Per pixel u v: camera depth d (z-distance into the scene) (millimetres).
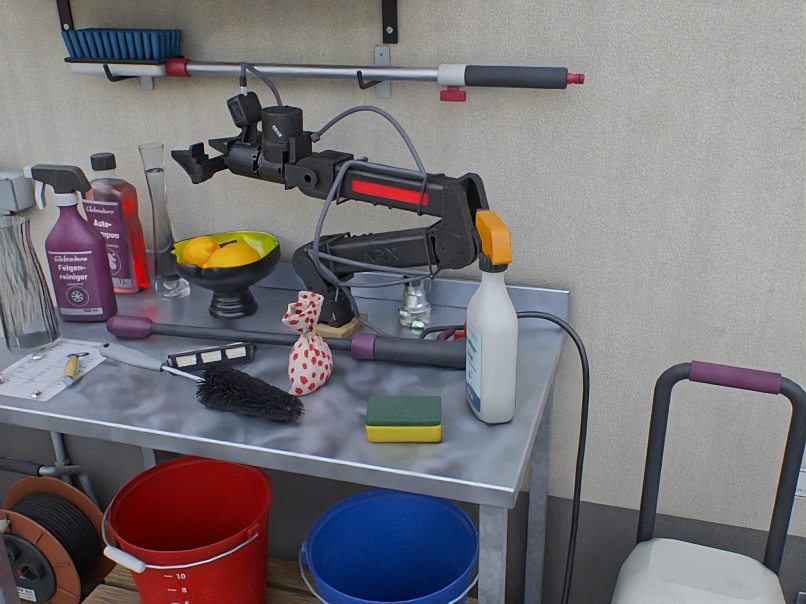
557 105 1241
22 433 1880
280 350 1258
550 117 1251
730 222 1235
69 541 1723
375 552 1493
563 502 1524
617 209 1277
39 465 1682
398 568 1510
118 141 1492
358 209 1407
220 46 1361
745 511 1422
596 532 1529
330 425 1056
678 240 1269
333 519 1420
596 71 1205
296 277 1469
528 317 1326
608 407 1419
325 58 1317
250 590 1453
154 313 1396
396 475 964
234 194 1466
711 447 1392
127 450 1803
